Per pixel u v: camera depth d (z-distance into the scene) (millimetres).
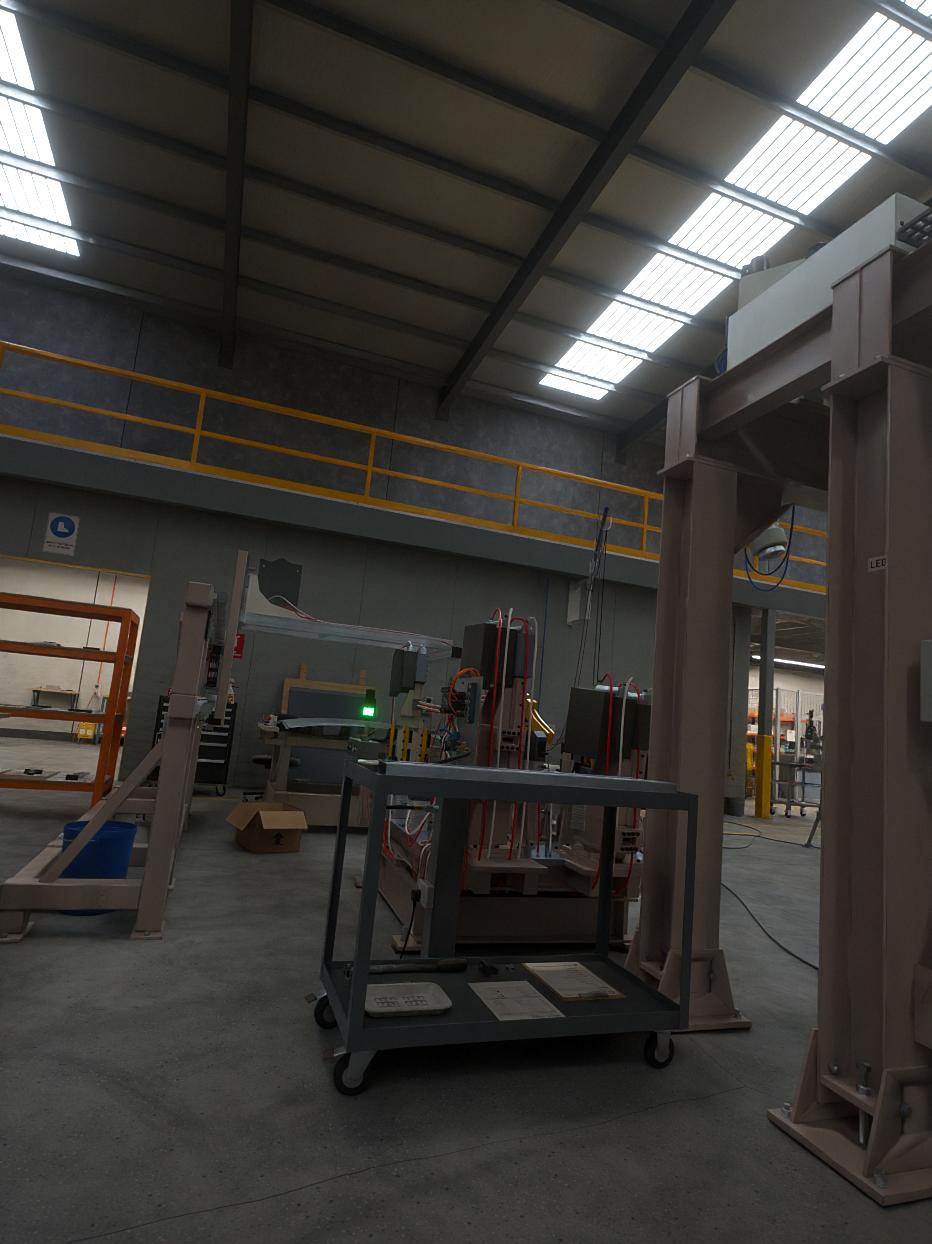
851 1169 1655
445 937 2474
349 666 8603
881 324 1996
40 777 5257
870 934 1886
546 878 3057
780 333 2611
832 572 2060
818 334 2359
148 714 7779
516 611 9459
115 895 2846
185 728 2998
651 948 2680
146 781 7705
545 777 2110
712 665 2675
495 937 3102
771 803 10885
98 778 5234
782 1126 1837
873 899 1891
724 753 2653
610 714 2883
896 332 2056
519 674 2984
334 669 8536
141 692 7777
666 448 2941
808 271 2519
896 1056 1710
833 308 2174
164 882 2911
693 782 2592
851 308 2107
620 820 2910
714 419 2829
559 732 9498
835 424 2124
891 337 1969
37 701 12273
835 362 2136
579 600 9799
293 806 4983
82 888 2809
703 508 2736
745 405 2661
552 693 9521
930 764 1849
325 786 6379
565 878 3084
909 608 1881
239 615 5042
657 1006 2201
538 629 9546
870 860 1915
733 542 2770
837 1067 1859
